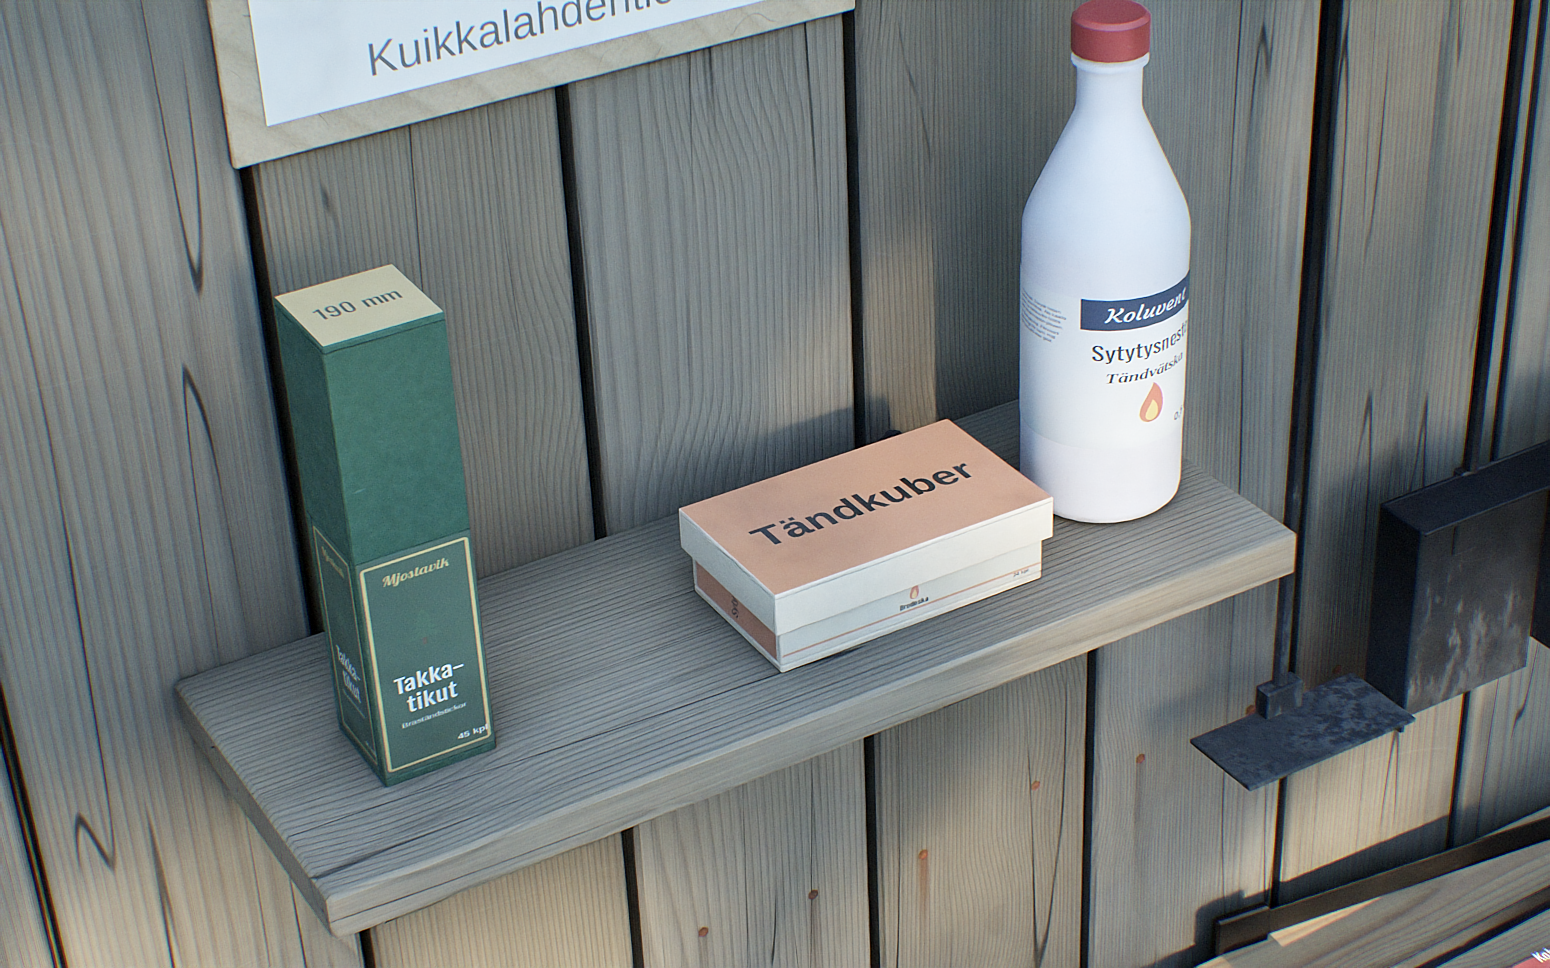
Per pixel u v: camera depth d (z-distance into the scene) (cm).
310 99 105.7
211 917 121.6
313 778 108.7
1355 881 159.3
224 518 112.7
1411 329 144.6
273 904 123.1
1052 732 144.4
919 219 124.3
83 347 106.0
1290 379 141.6
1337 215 138.0
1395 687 145.3
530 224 113.9
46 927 120.7
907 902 144.6
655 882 134.6
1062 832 148.5
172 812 118.0
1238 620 148.0
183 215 105.7
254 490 112.9
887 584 113.8
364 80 106.5
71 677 112.4
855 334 126.7
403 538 103.0
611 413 120.4
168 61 102.6
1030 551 117.6
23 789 114.8
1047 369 118.9
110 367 107.0
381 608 103.9
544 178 113.3
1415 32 135.0
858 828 140.2
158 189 104.7
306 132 106.3
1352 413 145.2
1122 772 148.8
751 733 110.0
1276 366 140.6
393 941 127.7
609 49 111.6
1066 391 118.7
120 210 104.3
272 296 109.5
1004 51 122.5
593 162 114.1
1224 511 122.7
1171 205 115.5
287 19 103.7
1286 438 143.5
